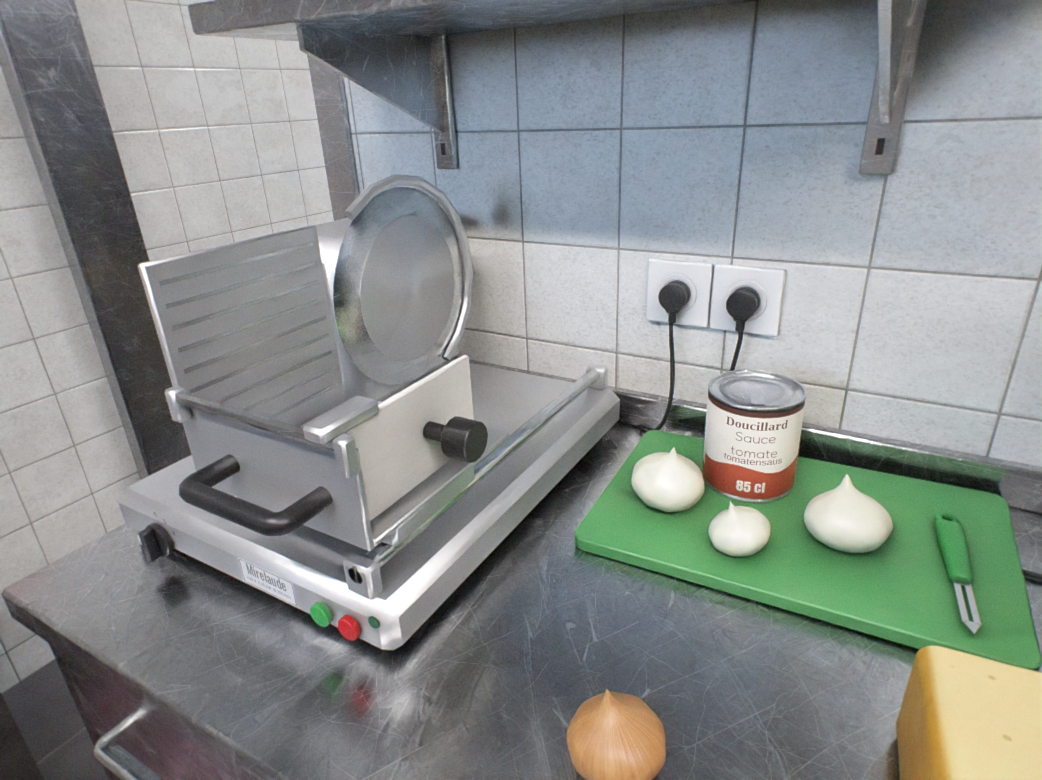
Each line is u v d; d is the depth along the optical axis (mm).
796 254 762
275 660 572
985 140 637
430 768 473
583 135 841
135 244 1713
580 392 841
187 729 535
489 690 532
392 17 661
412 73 855
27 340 1589
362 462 503
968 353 711
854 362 774
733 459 711
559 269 933
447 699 526
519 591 637
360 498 484
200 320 584
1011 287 670
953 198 667
